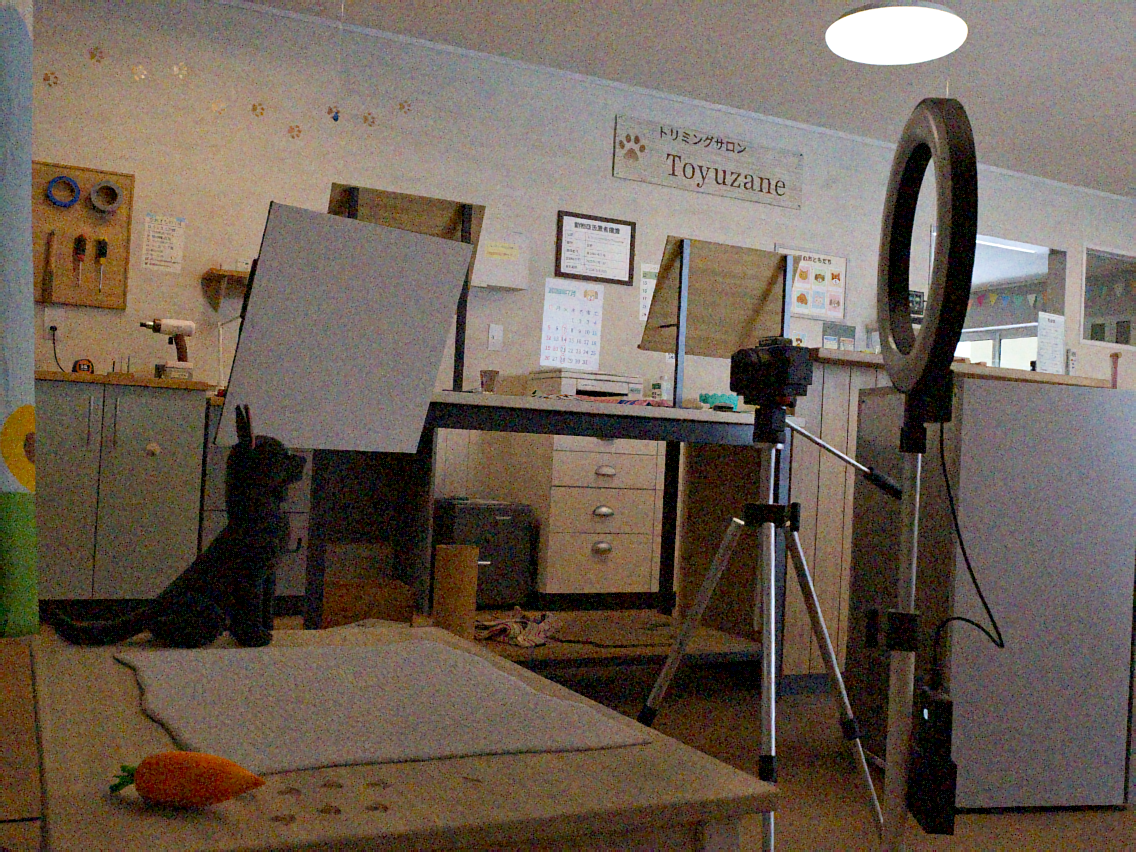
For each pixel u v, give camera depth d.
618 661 2.941
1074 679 2.238
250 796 0.906
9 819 1.871
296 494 4.187
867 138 5.979
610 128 5.293
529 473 4.861
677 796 0.970
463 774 1.002
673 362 5.450
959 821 2.151
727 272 3.094
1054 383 3.603
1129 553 2.265
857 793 2.306
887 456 2.505
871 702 2.507
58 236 4.208
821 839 2.011
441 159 4.916
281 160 4.604
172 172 4.413
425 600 4.434
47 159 4.210
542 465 4.748
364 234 1.757
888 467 2.497
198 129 4.456
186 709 1.160
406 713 1.201
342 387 1.836
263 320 1.697
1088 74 4.841
